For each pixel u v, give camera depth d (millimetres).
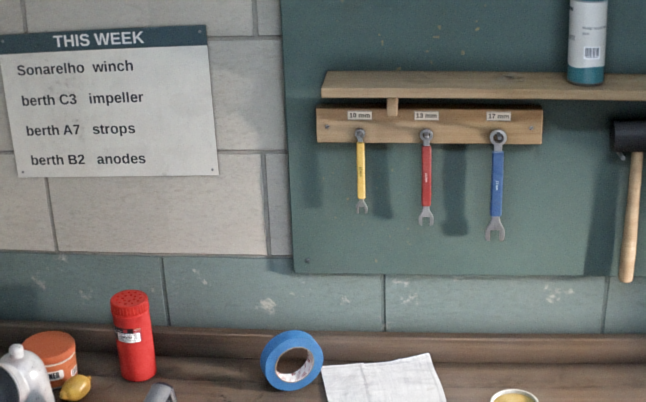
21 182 2023
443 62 1811
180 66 1884
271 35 1846
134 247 2057
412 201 1929
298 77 1851
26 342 2031
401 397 1954
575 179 1876
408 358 2063
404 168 1903
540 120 1805
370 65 1828
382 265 1992
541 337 2023
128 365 2015
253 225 2009
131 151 1966
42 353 1991
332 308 2068
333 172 1921
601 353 2016
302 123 1887
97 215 2036
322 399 1961
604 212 1897
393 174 1910
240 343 2091
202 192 1990
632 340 1997
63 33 1879
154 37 1865
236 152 1948
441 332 2066
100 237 2056
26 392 1816
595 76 1704
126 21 1861
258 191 1977
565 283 1992
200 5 1835
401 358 2066
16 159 1999
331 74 1816
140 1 1842
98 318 2139
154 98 1916
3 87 1940
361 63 1828
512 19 1765
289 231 2006
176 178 1984
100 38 1876
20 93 1939
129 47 1878
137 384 2026
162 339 2107
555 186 1886
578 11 1665
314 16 1800
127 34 1868
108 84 1913
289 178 1937
